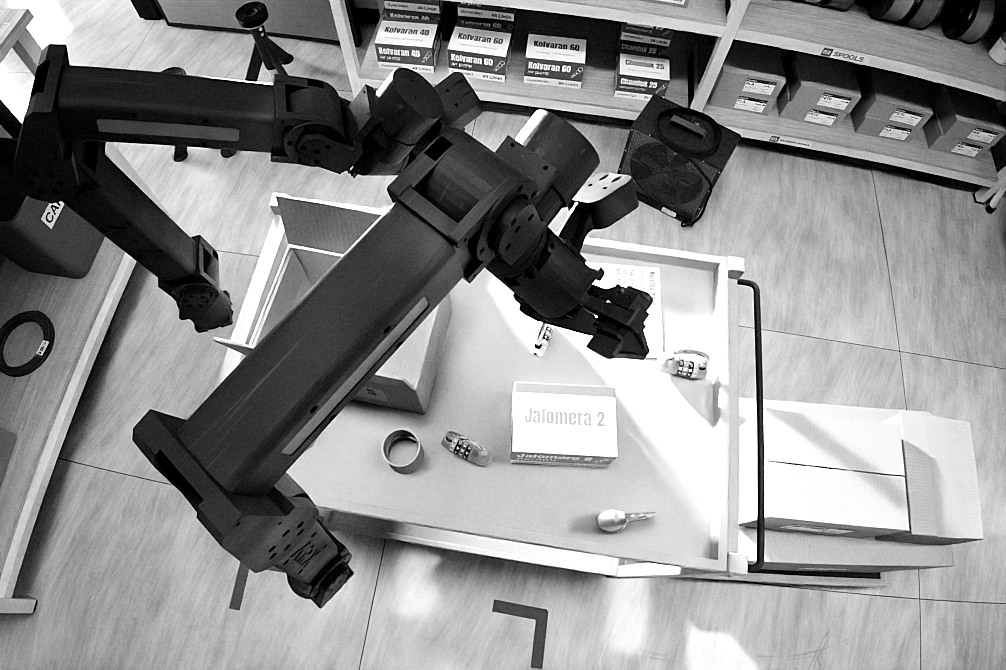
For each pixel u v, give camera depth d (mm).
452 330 828
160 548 1486
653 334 827
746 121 1907
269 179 1962
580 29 2071
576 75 1899
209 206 1917
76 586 1438
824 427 1040
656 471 751
